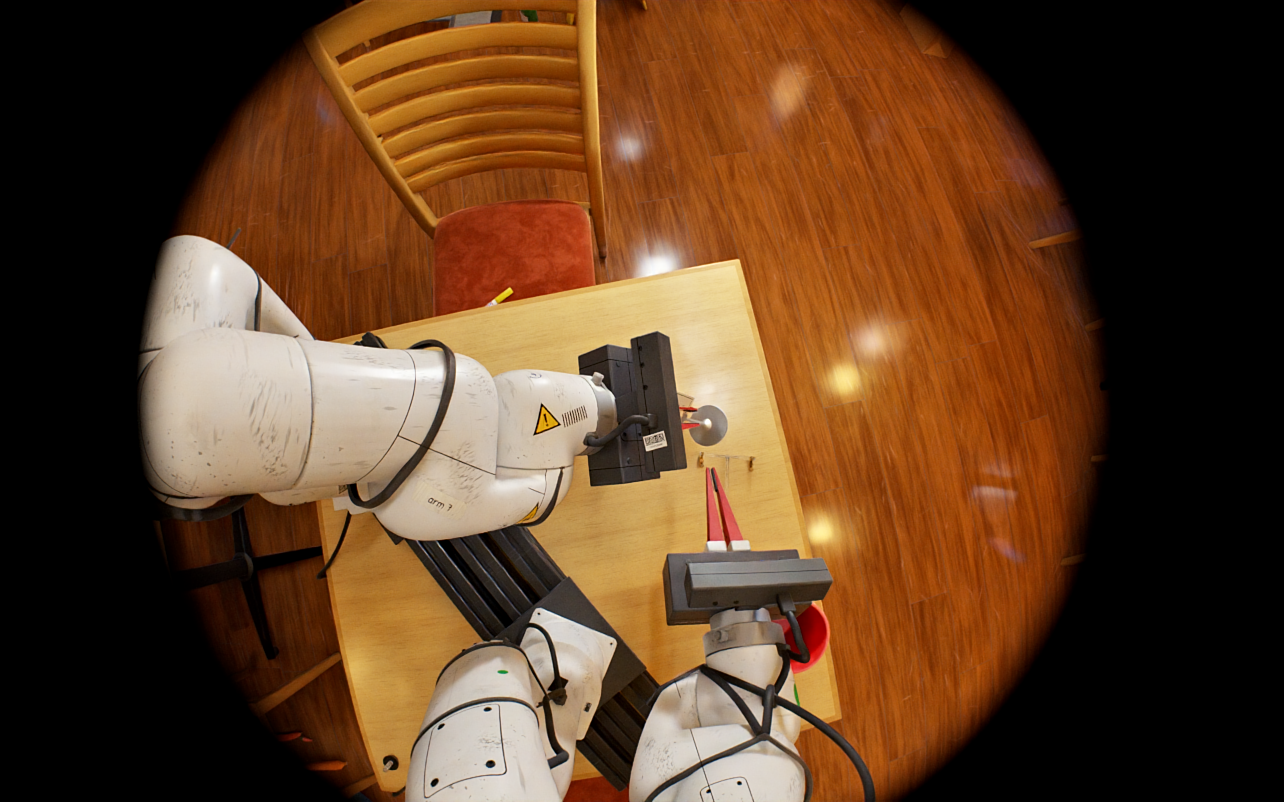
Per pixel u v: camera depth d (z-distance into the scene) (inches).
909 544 53.44
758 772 9.20
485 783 6.77
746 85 63.58
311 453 7.21
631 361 17.36
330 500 26.40
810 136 62.24
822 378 56.64
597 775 24.04
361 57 25.07
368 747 24.04
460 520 10.29
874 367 56.91
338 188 60.67
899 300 58.38
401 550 26.00
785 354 57.09
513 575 24.84
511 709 9.28
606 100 62.90
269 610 51.55
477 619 23.95
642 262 58.90
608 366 16.43
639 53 64.40
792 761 9.86
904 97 63.91
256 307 10.50
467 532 10.80
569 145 34.29
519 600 24.13
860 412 56.00
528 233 39.21
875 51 65.43
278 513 53.54
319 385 7.28
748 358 27.91
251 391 6.24
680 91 63.25
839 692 50.64
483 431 10.55
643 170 61.03
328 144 61.94
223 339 6.25
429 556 24.49
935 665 50.99
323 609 51.77
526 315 28.26
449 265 38.83
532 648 20.77
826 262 59.10
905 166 61.74
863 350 57.25
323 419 7.26
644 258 58.99
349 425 7.70
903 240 59.79
